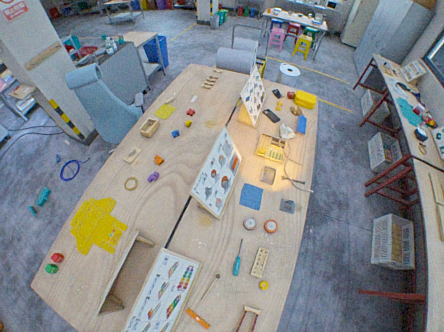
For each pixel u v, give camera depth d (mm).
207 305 785
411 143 1347
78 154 2191
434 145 1352
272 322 737
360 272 1481
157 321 643
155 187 1110
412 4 1612
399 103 1665
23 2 876
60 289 763
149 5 5537
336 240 1667
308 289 1441
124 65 2100
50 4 6448
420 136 1338
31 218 1702
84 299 754
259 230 984
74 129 1945
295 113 1435
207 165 897
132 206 1043
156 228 982
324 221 1776
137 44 2193
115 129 1549
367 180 2025
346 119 2584
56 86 1527
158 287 655
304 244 1662
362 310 1289
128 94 2392
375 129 2505
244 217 1022
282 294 807
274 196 1088
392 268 1441
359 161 2174
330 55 3776
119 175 1149
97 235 940
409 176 1355
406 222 1482
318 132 2414
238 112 1450
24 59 1113
